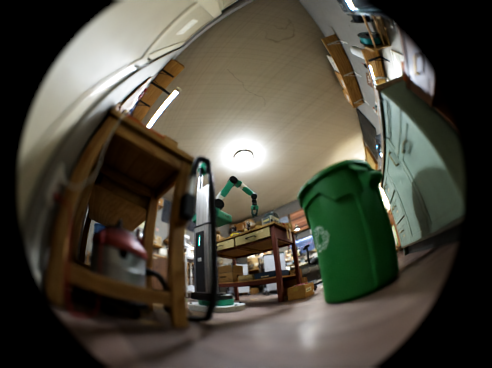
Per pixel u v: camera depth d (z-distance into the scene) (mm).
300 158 3290
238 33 1293
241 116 2435
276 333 365
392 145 696
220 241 2088
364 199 663
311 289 1299
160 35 398
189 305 1001
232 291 3415
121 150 759
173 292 515
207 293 1036
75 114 230
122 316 347
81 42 69
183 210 675
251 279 1671
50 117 116
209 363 166
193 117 2360
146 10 145
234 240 1978
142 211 1047
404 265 532
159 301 450
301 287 1234
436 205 306
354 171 736
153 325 375
